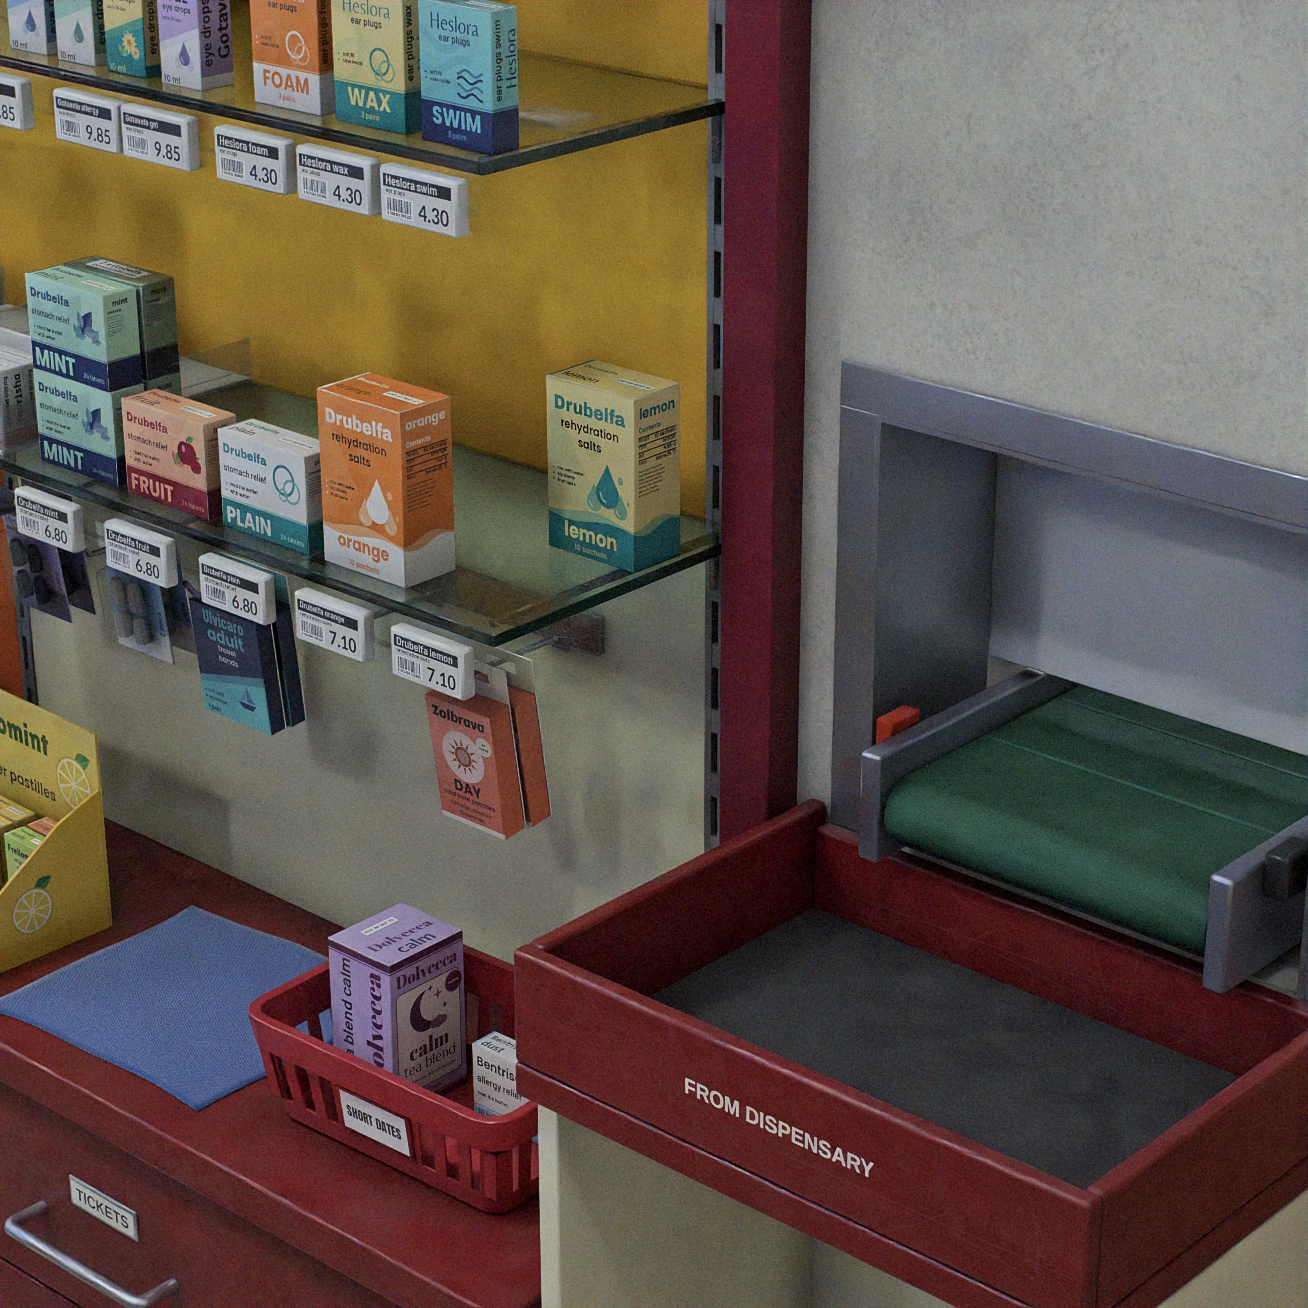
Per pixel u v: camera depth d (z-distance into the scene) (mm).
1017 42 1792
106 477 2153
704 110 1911
